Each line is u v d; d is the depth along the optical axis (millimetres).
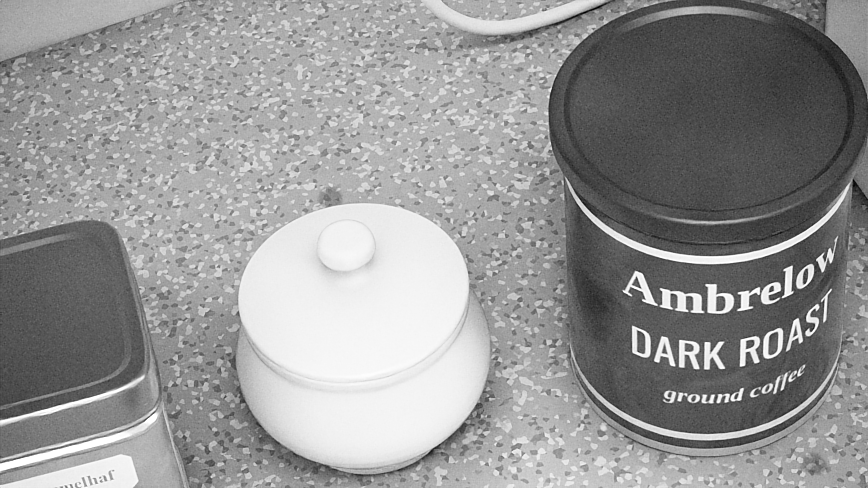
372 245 747
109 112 931
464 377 767
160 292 863
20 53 964
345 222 752
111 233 726
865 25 802
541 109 913
